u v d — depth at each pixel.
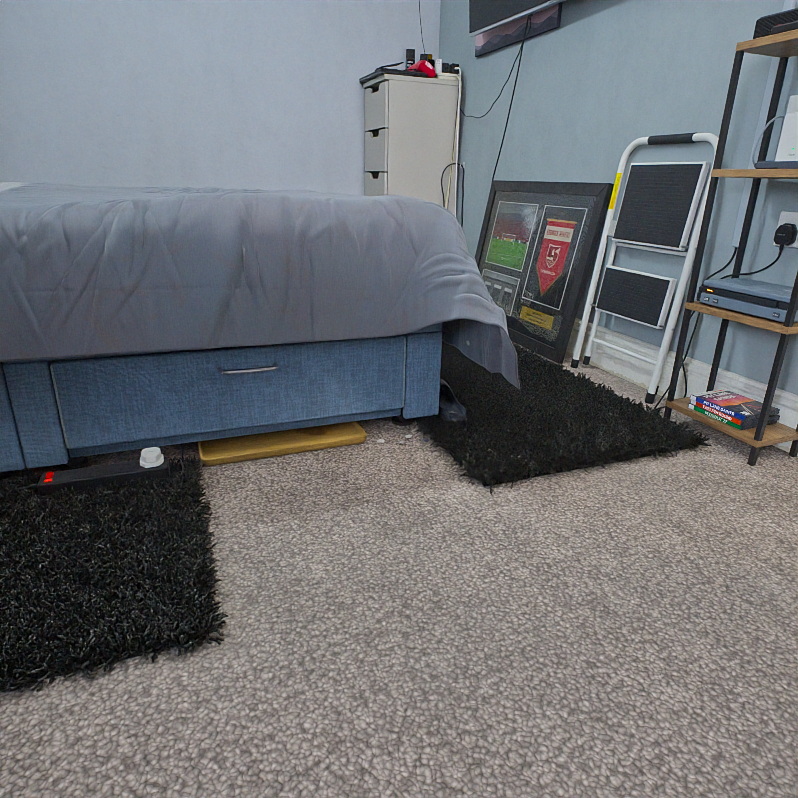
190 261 1.167
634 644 0.883
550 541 1.131
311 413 1.462
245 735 0.724
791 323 1.331
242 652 0.849
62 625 0.852
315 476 1.353
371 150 3.082
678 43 1.743
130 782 0.664
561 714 0.764
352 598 0.964
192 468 1.312
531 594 0.985
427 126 2.939
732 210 1.638
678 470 1.428
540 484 1.344
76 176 2.756
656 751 0.717
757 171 1.358
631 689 0.804
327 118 3.081
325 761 0.694
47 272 1.095
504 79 2.617
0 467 1.236
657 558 1.088
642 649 0.874
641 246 1.934
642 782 0.679
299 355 1.398
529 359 2.153
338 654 0.850
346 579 1.009
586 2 2.083
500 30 2.573
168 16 2.680
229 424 1.392
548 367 2.061
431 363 1.542
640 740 0.731
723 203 1.662
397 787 0.667
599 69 2.060
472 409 1.675
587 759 0.705
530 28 2.321
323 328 1.311
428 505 1.245
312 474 1.362
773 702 0.790
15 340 1.101
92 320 1.132
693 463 1.466
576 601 0.971
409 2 3.038
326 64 2.992
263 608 0.936
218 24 2.761
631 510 1.247
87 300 1.125
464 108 2.981
